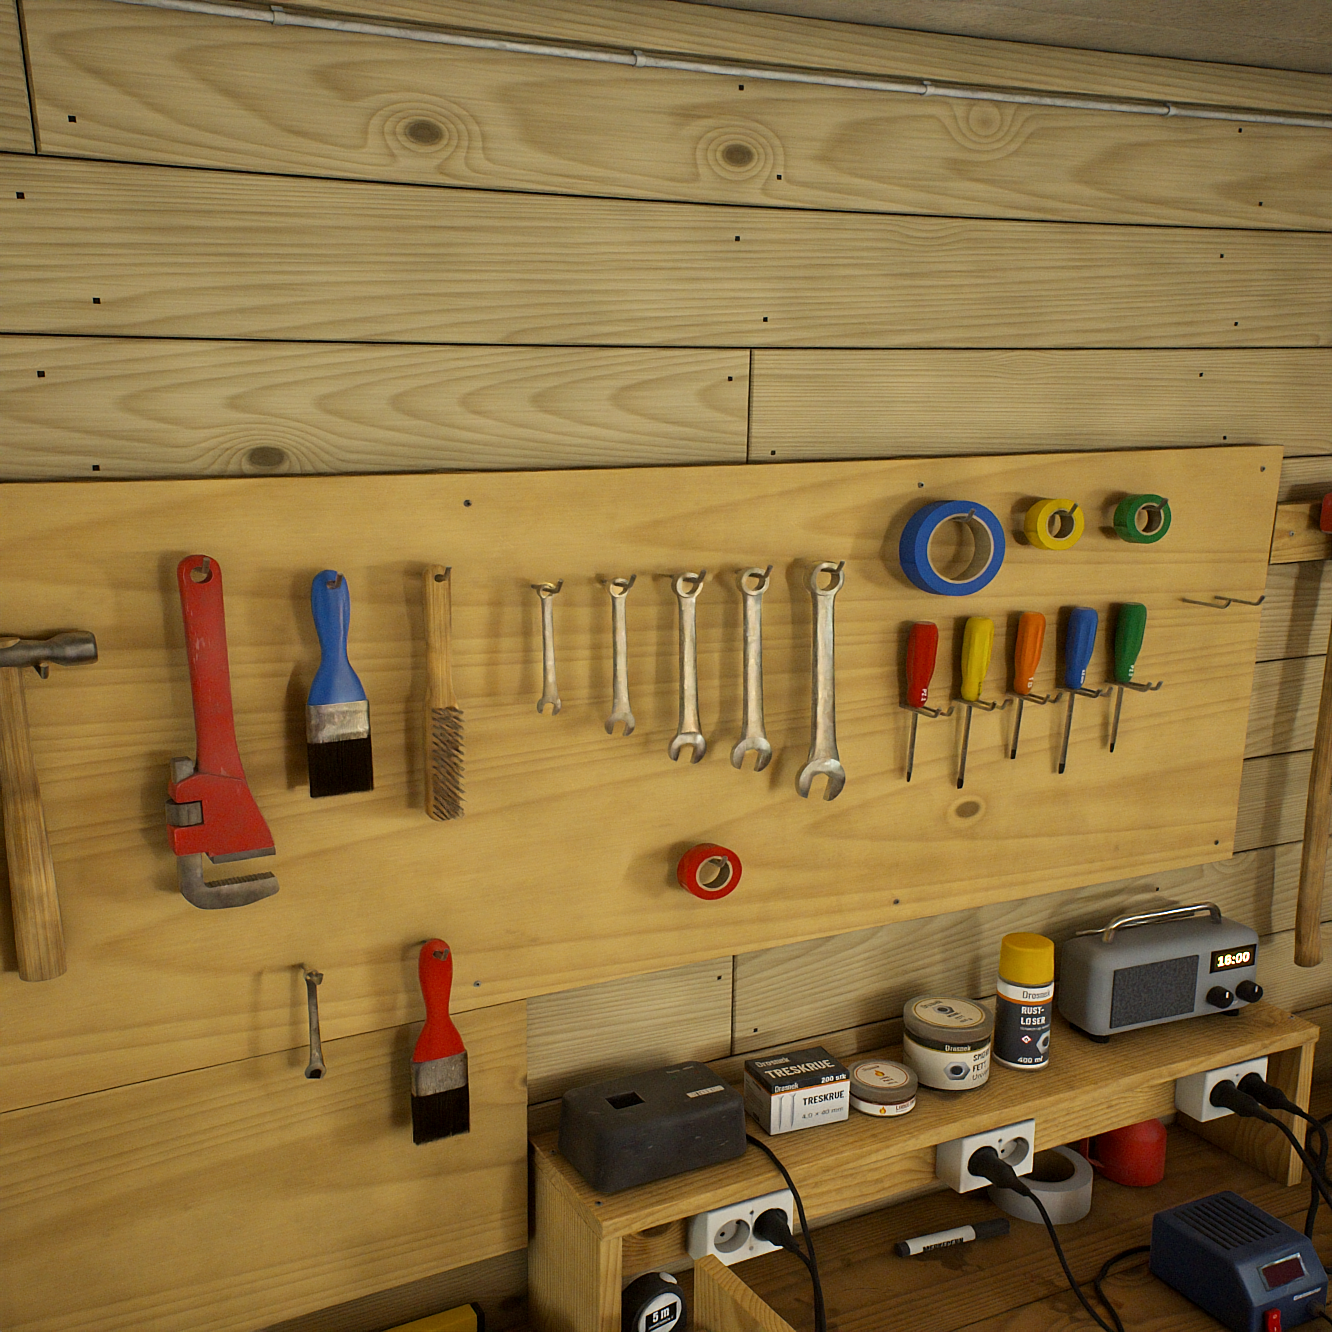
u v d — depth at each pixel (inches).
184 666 47.68
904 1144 60.01
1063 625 64.85
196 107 45.10
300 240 47.33
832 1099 60.52
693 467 54.48
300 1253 54.91
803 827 60.97
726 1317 52.81
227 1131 52.39
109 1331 52.22
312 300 47.92
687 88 52.08
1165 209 63.18
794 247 55.52
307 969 51.51
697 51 51.30
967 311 59.85
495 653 52.60
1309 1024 70.77
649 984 60.74
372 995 53.68
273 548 48.06
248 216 46.46
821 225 55.82
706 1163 57.22
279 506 47.82
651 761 56.76
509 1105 57.57
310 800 50.75
